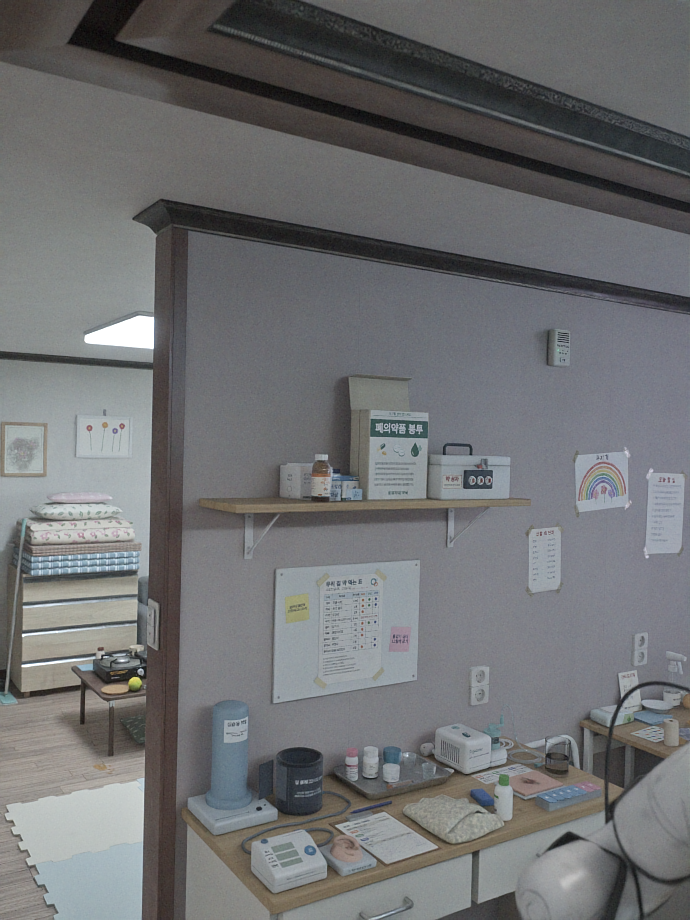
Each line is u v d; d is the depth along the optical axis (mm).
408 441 2246
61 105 1420
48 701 5209
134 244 2416
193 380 2066
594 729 2786
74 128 1524
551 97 1430
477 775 2325
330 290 2270
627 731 2744
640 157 1598
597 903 997
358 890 1782
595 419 2850
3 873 3144
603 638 2904
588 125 1504
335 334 2283
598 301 2841
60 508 5354
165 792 2049
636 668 3004
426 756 2465
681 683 3147
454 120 1410
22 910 2902
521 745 2576
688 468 3132
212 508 2010
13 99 1399
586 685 2865
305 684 2248
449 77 1329
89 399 5894
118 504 6027
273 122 1438
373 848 1885
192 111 1432
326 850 1842
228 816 1970
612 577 2920
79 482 5874
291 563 2230
